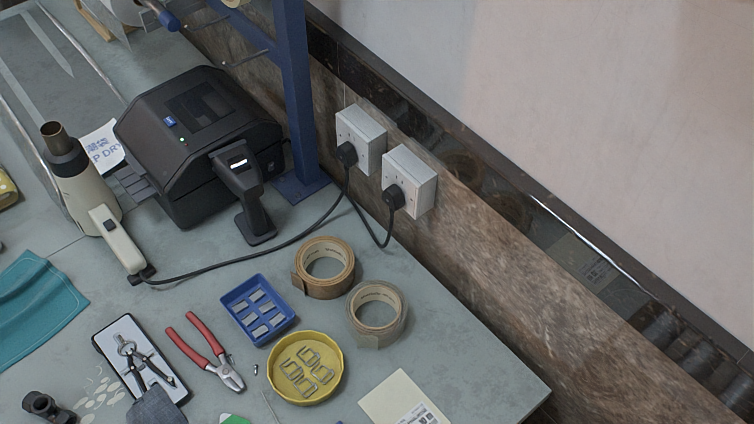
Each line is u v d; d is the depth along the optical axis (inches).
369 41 40.18
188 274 45.73
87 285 45.67
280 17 38.85
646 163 28.02
